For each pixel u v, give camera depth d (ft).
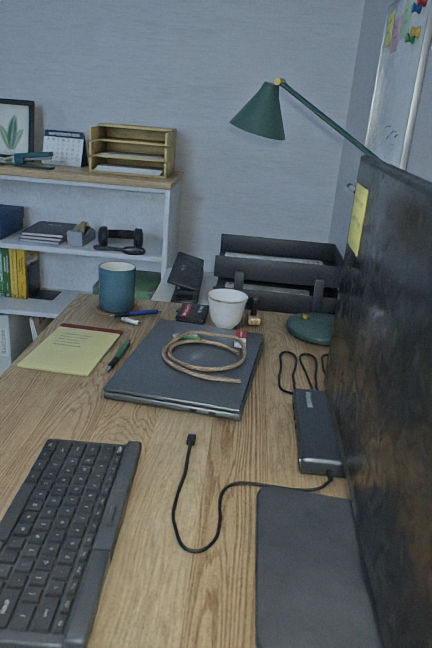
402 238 1.551
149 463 2.438
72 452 2.385
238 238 5.358
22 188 7.330
